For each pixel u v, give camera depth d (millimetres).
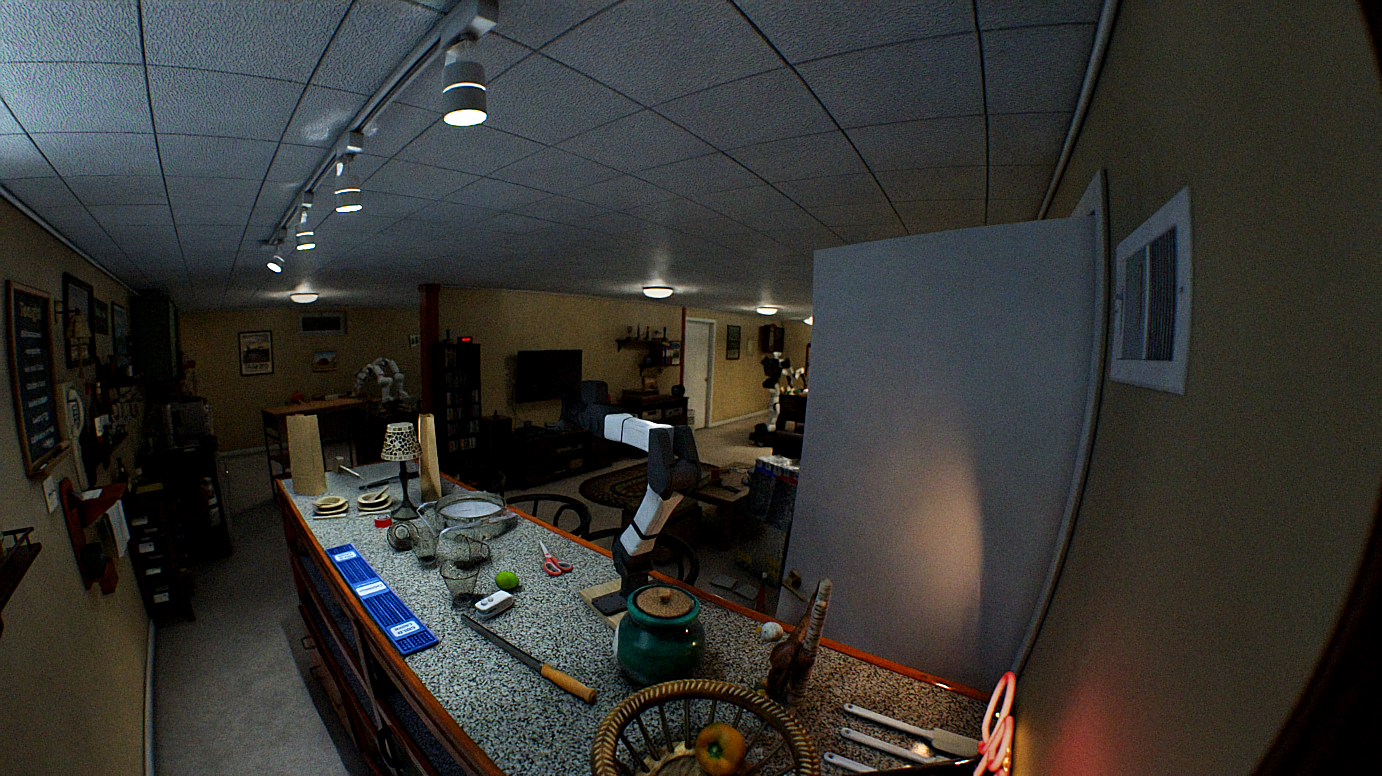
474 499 1591
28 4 224
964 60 502
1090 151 496
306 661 2065
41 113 453
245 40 503
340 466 1989
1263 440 124
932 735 558
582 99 858
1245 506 136
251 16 451
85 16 303
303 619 1787
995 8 362
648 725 681
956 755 514
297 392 6289
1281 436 106
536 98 852
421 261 2983
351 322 6921
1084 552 474
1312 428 78
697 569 1368
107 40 371
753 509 3342
